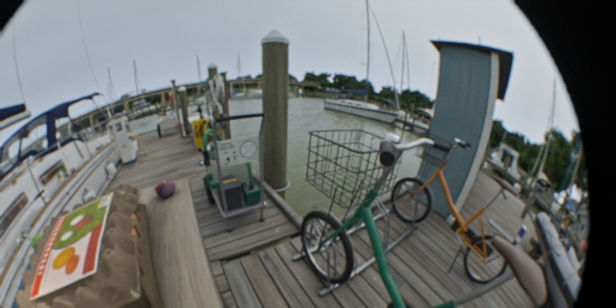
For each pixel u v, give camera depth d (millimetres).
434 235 1426
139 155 3728
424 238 1410
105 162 2860
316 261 1309
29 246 656
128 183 2482
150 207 414
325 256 1342
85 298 120
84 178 1958
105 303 134
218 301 229
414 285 1031
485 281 748
